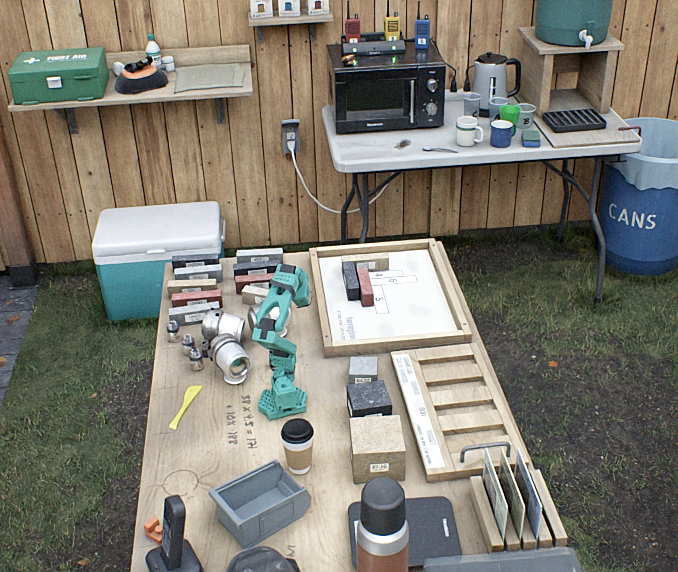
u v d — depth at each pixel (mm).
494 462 1721
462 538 1593
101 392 3311
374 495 1324
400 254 2425
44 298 3867
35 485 2906
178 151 3833
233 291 2311
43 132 3717
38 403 3262
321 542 1594
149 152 3819
